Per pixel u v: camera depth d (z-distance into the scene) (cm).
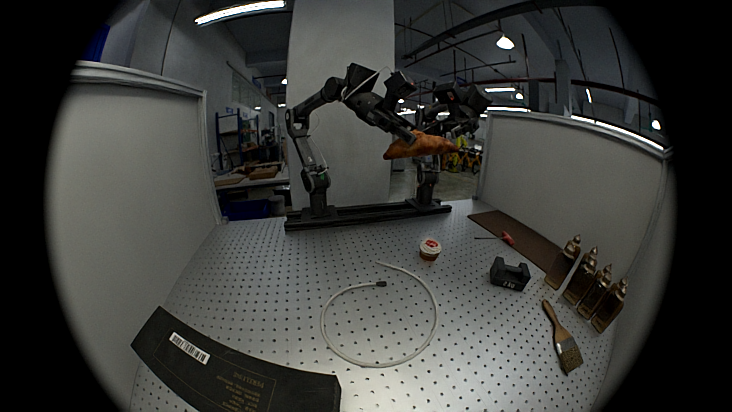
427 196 76.1
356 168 92.7
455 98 35.4
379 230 64.9
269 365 14.0
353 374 20.8
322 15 55.2
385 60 73.9
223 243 51.0
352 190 96.8
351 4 55.2
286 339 25.9
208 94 195.4
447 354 22.8
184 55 101.0
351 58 69.6
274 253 49.8
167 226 31.0
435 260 48.8
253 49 305.4
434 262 48.0
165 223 30.2
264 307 31.8
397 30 276.0
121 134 12.0
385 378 20.0
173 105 29.0
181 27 66.8
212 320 24.8
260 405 8.9
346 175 92.6
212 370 10.5
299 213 69.4
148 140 21.8
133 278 14.7
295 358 22.4
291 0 156.3
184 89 29.9
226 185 127.9
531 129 56.9
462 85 329.6
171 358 8.6
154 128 23.2
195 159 46.6
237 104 333.9
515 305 29.1
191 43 102.6
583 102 199.3
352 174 93.4
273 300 34.0
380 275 43.9
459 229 65.3
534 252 46.0
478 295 34.8
